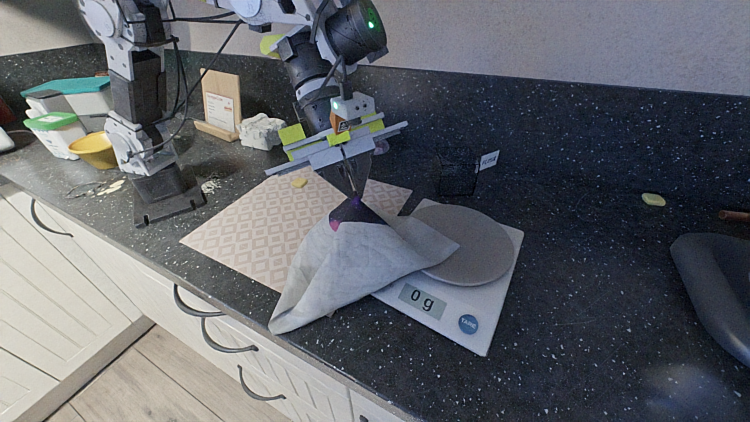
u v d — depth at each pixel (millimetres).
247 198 618
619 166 597
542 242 489
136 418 1060
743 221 514
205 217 574
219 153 800
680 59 482
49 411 1076
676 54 481
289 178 678
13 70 1105
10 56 1090
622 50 509
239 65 940
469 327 351
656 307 387
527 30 555
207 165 746
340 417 555
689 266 401
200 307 595
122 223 567
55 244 912
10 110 1050
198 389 1131
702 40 459
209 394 1116
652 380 317
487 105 651
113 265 847
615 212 545
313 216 562
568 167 644
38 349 943
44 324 940
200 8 903
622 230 506
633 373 324
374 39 306
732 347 321
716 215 529
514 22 558
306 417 746
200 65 1029
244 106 1041
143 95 473
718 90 482
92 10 369
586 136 595
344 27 306
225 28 900
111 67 431
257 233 528
